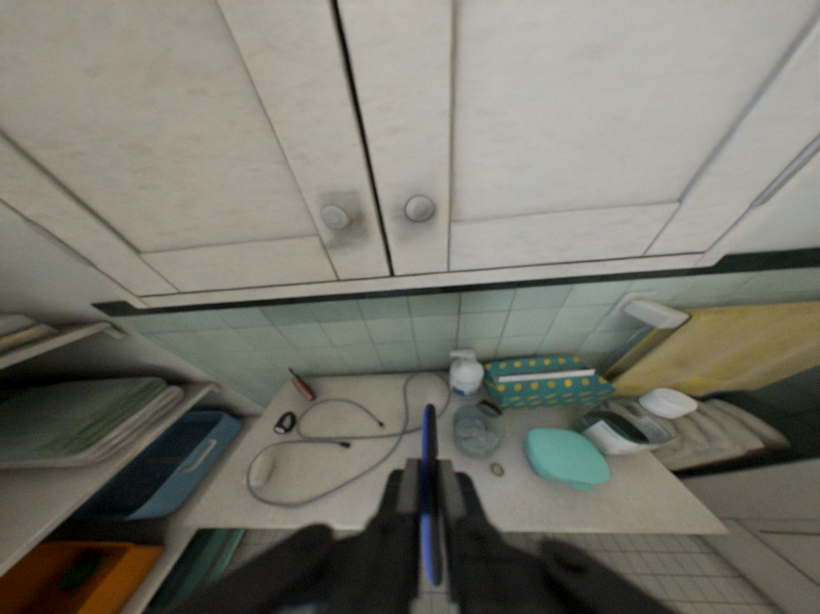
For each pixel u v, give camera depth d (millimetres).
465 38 100
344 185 141
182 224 165
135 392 506
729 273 358
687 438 540
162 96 115
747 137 122
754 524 553
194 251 177
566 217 155
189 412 786
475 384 427
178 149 131
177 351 537
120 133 126
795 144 124
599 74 108
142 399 519
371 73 105
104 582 424
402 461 370
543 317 438
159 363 590
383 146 126
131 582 466
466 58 105
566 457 304
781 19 96
